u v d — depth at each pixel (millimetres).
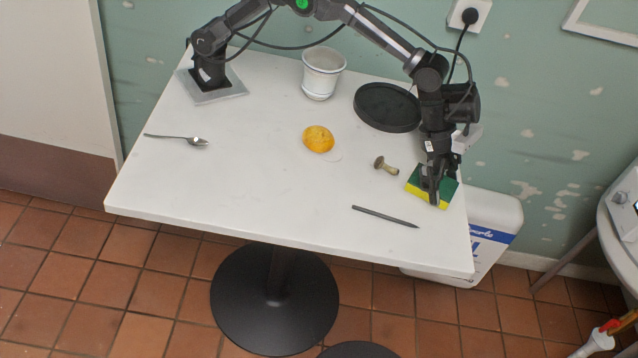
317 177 1014
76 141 1472
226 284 1612
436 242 951
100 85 1298
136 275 1588
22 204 1692
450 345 1618
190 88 1124
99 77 1279
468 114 882
